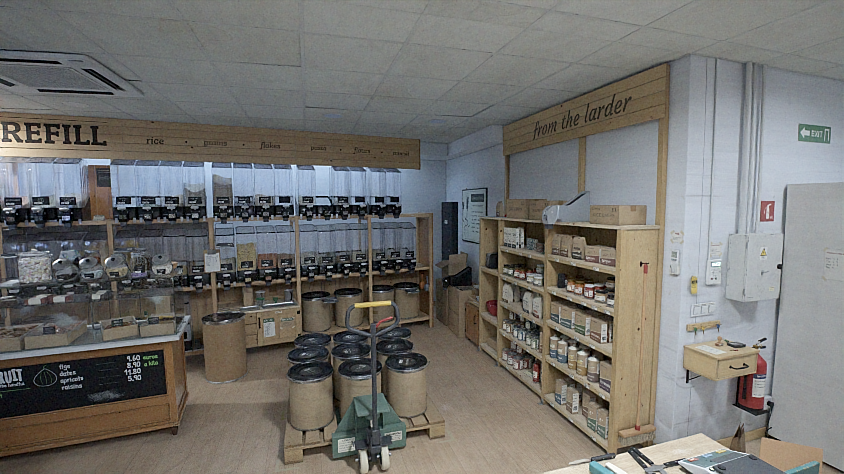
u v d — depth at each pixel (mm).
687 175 2553
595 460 1432
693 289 2619
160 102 3603
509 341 4458
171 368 3026
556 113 3783
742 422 2905
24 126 3830
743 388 2739
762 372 2686
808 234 2691
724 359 2458
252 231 5651
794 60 2557
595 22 2067
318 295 5261
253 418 3350
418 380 3106
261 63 2665
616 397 2715
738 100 2638
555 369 3590
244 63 2641
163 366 3017
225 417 3361
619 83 3000
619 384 2714
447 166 6965
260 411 3467
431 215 5722
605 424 2839
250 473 2649
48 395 2726
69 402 2781
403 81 3092
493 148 5230
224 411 3460
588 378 2996
